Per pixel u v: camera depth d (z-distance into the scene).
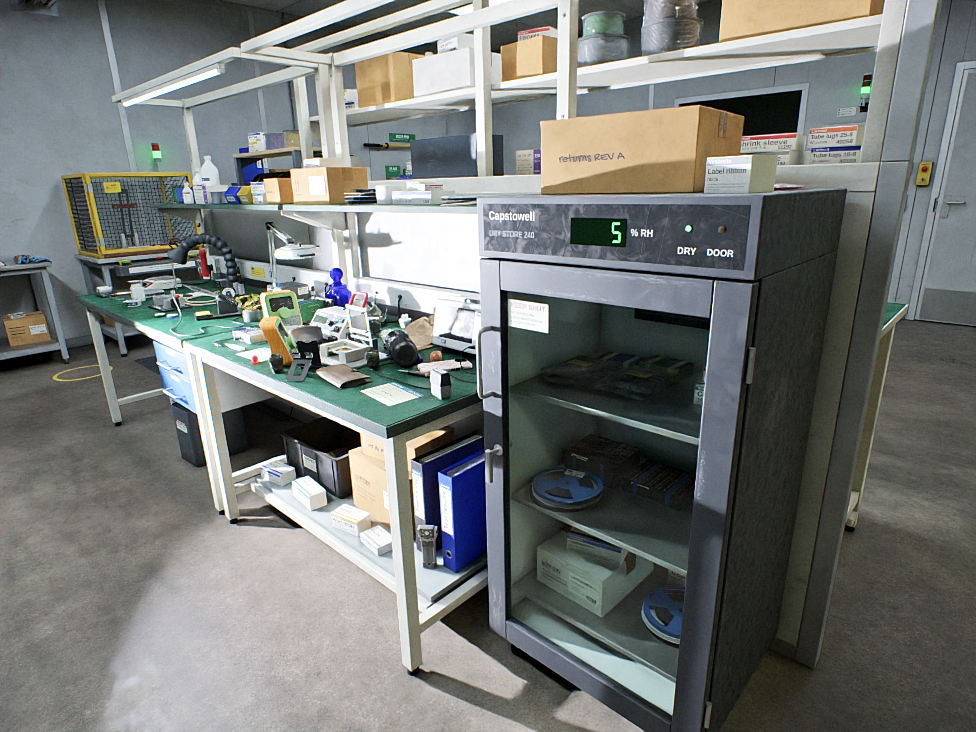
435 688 1.520
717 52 1.454
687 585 1.111
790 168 1.301
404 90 2.329
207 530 2.256
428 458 1.751
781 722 1.397
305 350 1.697
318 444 2.450
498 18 1.668
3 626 1.774
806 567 1.493
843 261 1.273
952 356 4.161
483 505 1.744
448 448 1.815
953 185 4.819
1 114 4.409
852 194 1.232
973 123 4.642
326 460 2.120
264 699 1.499
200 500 2.478
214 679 1.564
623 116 1.103
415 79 2.208
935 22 1.085
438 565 1.744
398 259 2.343
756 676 1.529
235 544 2.163
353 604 1.835
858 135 1.378
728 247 0.907
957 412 3.183
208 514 2.368
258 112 5.829
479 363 1.303
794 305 1.076
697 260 0.946
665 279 0.993
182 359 2.241
